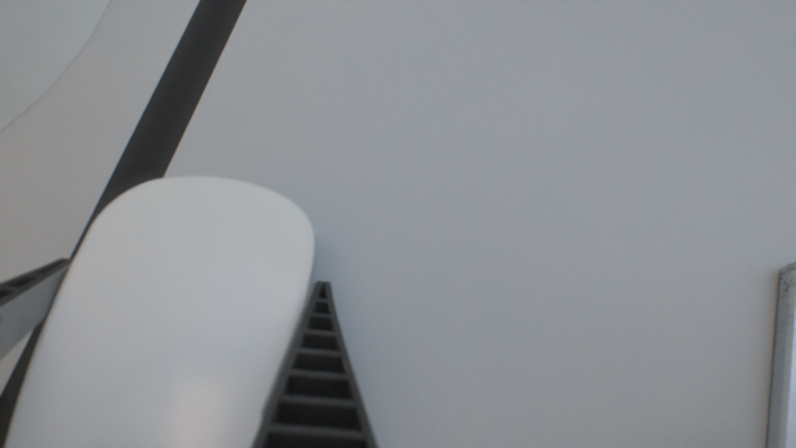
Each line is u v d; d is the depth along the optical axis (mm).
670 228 246
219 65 266
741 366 228
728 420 221
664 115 264
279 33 273
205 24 273
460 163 253
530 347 228
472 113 262
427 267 238
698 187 253
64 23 250
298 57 269
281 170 250
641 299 236
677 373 227
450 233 243
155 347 163
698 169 256
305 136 256
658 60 274
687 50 277
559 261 240
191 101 259
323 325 165
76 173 247
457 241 242
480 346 228
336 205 245
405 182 250
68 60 261
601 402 222
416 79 267
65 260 186
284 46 271
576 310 234
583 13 282
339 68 267
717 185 254
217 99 260
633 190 252
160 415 157
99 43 268
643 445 217
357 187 248
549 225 245
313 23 275
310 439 114
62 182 245
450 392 222
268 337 169
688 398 224
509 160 255
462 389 222
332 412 124
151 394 159
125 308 168
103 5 271
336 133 256
